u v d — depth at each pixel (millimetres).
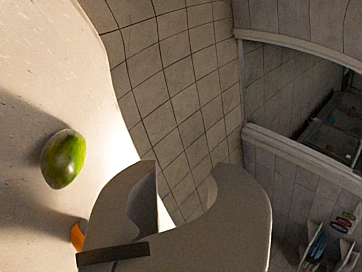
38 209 152
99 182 235
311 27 961
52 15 114
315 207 2207
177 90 1254
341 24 808
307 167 1888
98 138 207
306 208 2305
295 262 2965
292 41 1135
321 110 3508
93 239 75
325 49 1050
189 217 2035
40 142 132
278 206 2586
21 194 136
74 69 129
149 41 849
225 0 973
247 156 2287
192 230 88
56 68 121
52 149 117
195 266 75
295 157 1902
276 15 1001
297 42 1122
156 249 78
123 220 86
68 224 208
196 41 1121
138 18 680
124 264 70
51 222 175
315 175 1913
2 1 106
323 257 2774
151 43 873
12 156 123
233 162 2226
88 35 126
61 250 201
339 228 2197
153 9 704
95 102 177
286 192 2322
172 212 1796
